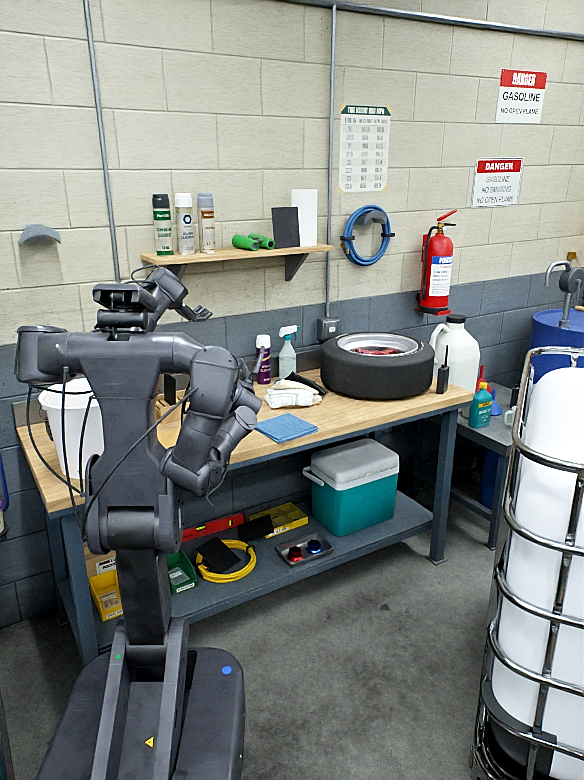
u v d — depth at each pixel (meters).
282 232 2.517
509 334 3.694
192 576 2.500
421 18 2.690
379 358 2.501
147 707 1.700
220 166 2.444
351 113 2.676
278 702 2.208
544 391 2.051
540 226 3.535
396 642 2.478
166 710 1.586
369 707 2.188
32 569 2.562
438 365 3.153
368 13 2.576
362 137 2.741
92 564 2.461
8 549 2.482
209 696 1.776
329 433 2.294
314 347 2.964
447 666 2.364
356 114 2.690
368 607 2.671
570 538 1.495
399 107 2.795
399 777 1.947
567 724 1.690
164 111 2.272
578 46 3.249
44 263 2.218
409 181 2.952
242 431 1.679
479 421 3.007
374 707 2.188
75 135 2.145
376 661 2.385
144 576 1.573
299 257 2.611
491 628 1.805
